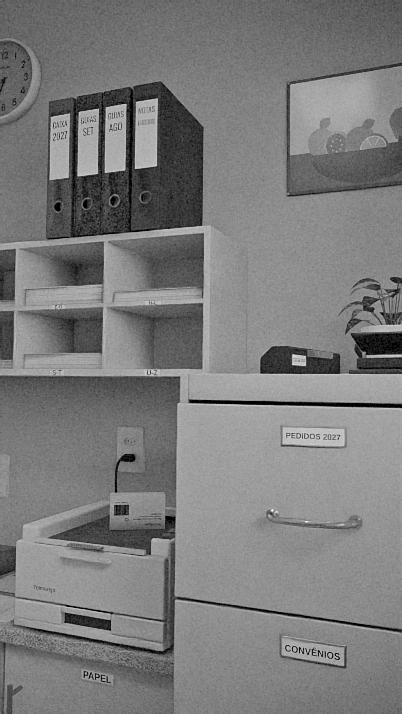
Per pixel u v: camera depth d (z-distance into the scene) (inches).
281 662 39.06
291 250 64.81
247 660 39.86
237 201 67.22
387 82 61.67
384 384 38.29
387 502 37.17
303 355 45.61
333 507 38.31
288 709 38.77
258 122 66.74
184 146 63.68
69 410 73.78
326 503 38.47
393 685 36.60
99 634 51.19
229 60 68.27
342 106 63.19
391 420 37.29
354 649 37.49
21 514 75.61
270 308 65.36
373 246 61.79
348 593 37.76
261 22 67.11
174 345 68.84
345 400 39.10
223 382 42.11
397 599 36.73
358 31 63.26
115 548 51.08
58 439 74.16
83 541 54.52
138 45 72.52
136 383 70.70
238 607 40.54
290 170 64.88
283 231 65.21
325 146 63.65
